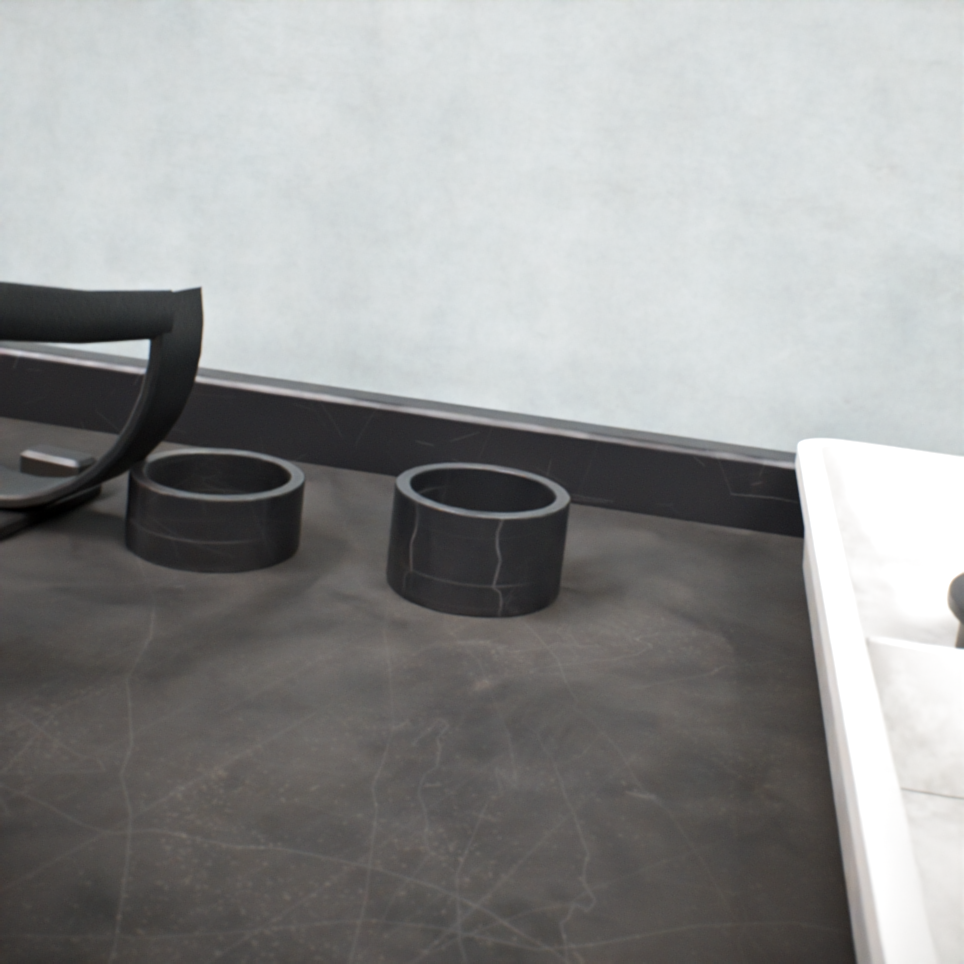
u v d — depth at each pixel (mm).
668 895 175
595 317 370
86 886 164
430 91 367
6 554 262
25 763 189
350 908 165
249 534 266
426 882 172
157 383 262
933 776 205
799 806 202
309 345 383
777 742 221
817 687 244
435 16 363
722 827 193
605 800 197
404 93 368
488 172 368
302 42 369
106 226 386
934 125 350
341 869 173
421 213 372
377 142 371
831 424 366
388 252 375
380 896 168
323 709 215
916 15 346
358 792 192
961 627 252
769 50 353
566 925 167
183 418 347
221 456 293
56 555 265
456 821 187
